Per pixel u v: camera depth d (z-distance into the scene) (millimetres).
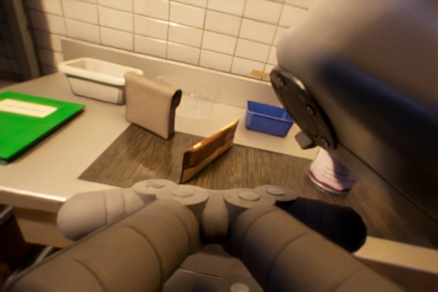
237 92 679
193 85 678
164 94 405
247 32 621
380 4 69
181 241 67
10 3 594
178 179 354
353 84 64
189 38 640
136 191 89
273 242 62
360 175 93
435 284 311
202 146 342
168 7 604
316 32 78
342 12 75
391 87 57
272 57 650
